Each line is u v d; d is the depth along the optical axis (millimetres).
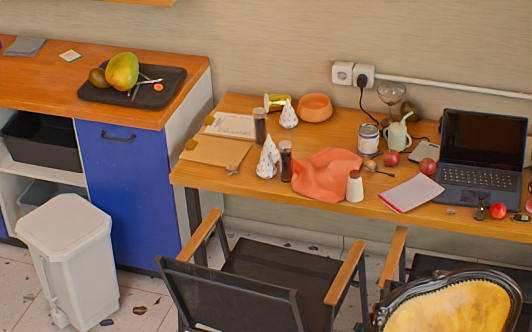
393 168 3375
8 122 3983
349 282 3325
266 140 3400
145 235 3842
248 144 3543
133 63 3550
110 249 3712
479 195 3190
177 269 2944
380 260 4073
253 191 3328
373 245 4083
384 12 3428
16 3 3991
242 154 3492
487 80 3440
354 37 3532
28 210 4131
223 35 3728
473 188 3225
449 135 3308
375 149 3432
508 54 3348
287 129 3621
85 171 3748
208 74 3833
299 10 3546
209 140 3580
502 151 3267
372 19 3462
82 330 3798
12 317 3900
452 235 3913
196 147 3547
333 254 4125
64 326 3836
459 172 3303
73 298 3668
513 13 3248
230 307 3003
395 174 3346
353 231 4085
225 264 3451
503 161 3277
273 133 3604
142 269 4064
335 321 3788
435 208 3175
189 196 3505
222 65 3814
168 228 3771
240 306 2969
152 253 3890
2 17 4064
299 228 4177
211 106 3919
